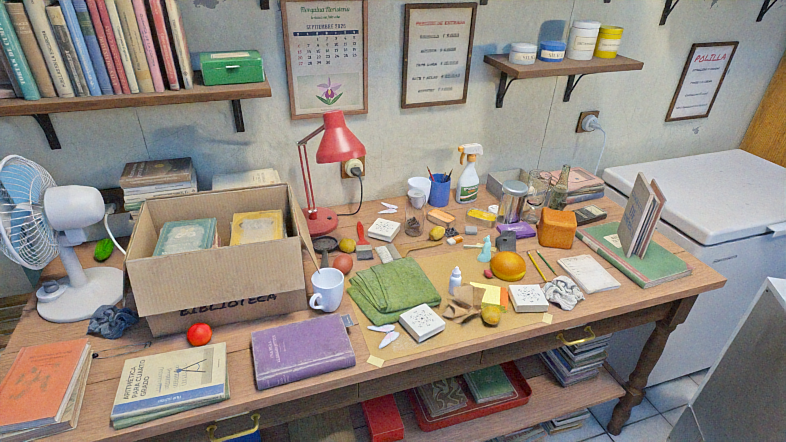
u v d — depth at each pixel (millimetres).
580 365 1650
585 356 1648
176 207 1245
